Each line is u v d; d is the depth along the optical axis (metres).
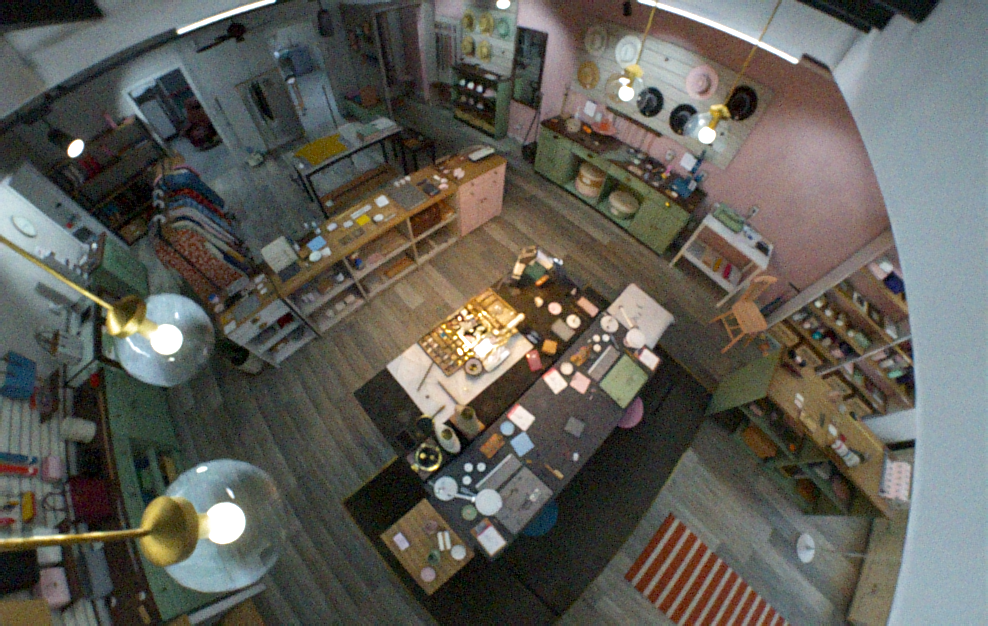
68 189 2.560
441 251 3.587
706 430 2.603
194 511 0.276
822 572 1.766
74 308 1.963
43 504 0.909
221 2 0.859
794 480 2.179
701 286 3.535
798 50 0.725
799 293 2.786
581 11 2.737
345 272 2.831
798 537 1.975
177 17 0.778
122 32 0.661
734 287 3.156
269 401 2.623
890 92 0.175
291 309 2.481
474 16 3.727
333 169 4.542
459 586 1.944
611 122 3.287
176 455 2.156
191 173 2.586
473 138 5.051
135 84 2.622
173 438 2.224
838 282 2.141
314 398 2.677
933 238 0.074
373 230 2.583
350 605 1.801
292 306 2.384
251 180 4.473
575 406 1.864
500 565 2.040
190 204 2.171
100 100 2.388
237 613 1.477
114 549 1.149
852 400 2.483
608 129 3.331
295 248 2.371
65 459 1.283
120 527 1.230
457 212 3.227
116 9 0.593
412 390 1.888
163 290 3.242
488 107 4.930
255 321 2.173
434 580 1.359
